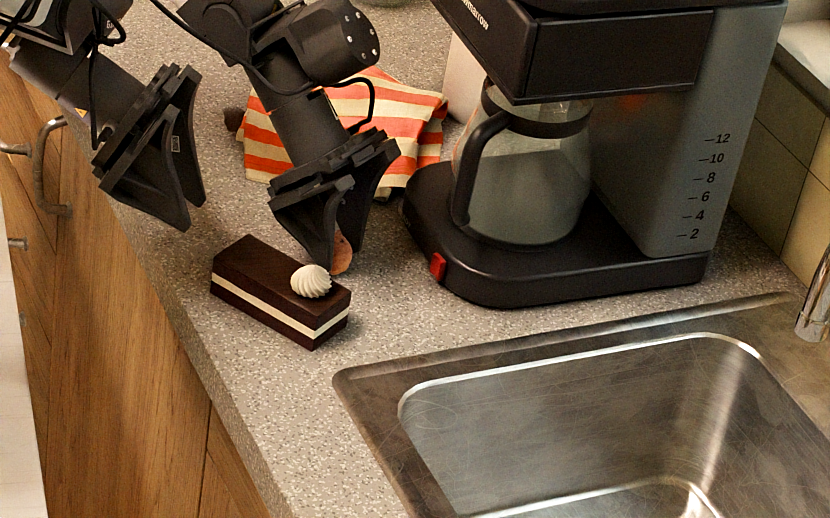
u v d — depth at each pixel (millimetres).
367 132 1677
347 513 1470
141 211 1759
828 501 1644
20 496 1427
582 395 1708
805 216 1810
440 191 1792
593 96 1593
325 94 1668
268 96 1653
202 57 2006
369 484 1501
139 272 1906
